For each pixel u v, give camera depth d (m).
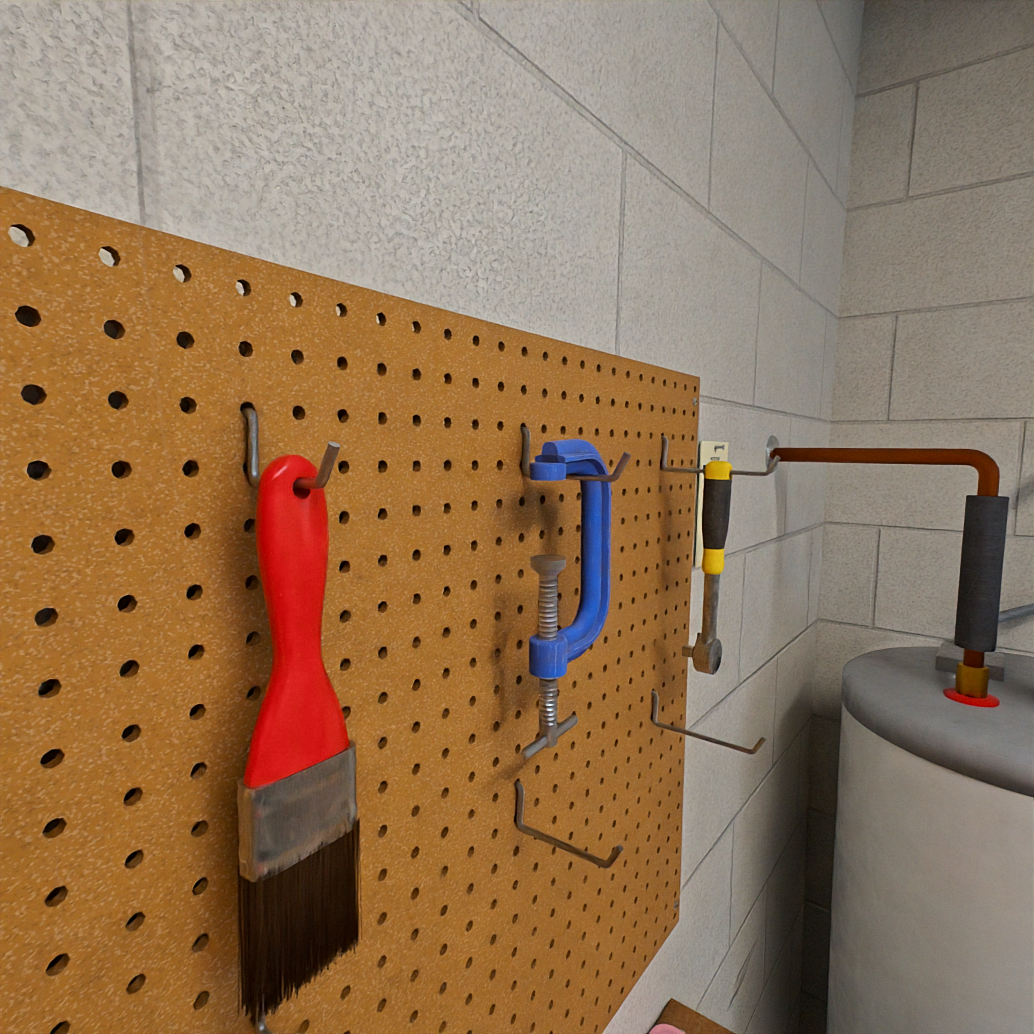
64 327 0.230
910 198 1.229
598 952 0.597
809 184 1.068
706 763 0.875
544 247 0.496
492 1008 0.471
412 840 0.389
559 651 0.403
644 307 0.636
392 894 0.379
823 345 1.234
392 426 0.352
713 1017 0.965
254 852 0.259
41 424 0.226
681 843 0.748
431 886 0.406
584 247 0.541
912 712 0.835
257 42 0.305
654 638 0.651
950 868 0.791
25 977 0.236
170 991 0.278
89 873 0.249
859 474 1.307
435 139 0.398
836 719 1.364
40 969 0.240
